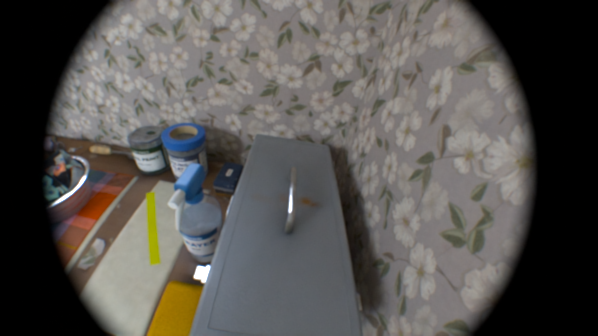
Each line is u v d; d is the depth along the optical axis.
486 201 0.157
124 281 0.336
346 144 0.604
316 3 0.399
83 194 0.421
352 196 0.496
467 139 0.189
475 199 0.170
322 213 0.333
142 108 0.584
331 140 0.640
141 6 0.394
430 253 0.217
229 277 0.228
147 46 0.461
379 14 0.403
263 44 0.464
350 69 0.494
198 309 0.194
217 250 0.252
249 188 0.350
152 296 0.330
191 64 0.497
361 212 0.431
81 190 0.411
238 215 0.301
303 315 0.208
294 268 0.251
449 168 0.211
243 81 0.527
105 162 0.573
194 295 0.317
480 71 0.173
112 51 0.463
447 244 0.195
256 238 0.276
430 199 0.235
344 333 0.197
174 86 0.538
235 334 0.181
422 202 0.249
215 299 0.205
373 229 0.366
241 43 0.463
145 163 0.535
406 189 0.289
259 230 0.287
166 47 0.466
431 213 0.229
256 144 0.461
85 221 0.405
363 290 0.354
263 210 0.317
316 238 0.293
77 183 0.395
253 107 0.577
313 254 0.271
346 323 0.206
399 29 0.352
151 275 0.360
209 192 0.564
